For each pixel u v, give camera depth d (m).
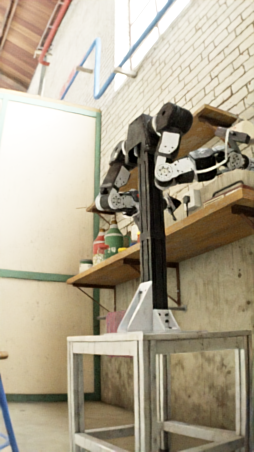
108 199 1.375
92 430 1.171
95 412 2.210
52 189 3.044
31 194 2.951
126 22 3.560
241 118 1.672
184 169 1.159
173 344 0.933
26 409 2.201
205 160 1.159
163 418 1.310
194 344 0.969
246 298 1.518
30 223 2.883
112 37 3.510
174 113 1.203
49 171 3.075
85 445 1.046
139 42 2.494
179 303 1.951
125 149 1.422
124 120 2.937
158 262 1.218
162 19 2.900
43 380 2.584
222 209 1.238
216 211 1.256
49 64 6.576
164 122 1.210
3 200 2.833
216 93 1.866
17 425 1.711
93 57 4.006
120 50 3.393
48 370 2.623
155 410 0.850
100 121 3.418
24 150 3.024
